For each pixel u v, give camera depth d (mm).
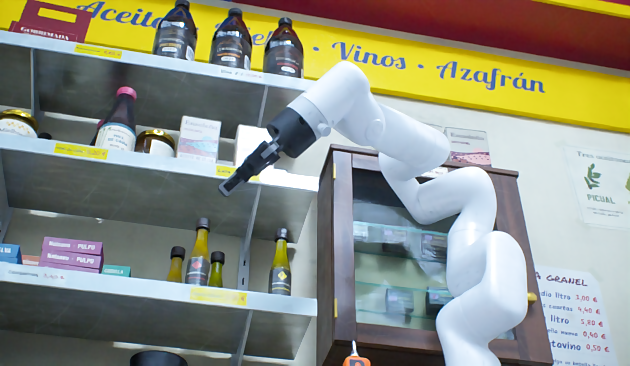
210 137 1711
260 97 1883
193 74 1827
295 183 1644
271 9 2383
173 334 1561
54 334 1566
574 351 1823
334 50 2290
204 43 2193
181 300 1416
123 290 1404
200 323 1526
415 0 2355
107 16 2180
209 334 1560
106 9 2197
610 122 2344
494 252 1397
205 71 1799
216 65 1819
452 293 1485
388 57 2321
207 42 2198
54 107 1916
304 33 2310
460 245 1508
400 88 2245
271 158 1209
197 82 1847
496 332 1358
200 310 1488
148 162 1599
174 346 1600
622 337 1879
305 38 2297
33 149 1559
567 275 1963
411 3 2364
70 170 1636
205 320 1517
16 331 1575
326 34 2328
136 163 1591
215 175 1614
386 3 2365
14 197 1709
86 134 1930
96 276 1411
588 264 2002
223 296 1438
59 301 1467
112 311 1494
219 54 1898
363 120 1312
